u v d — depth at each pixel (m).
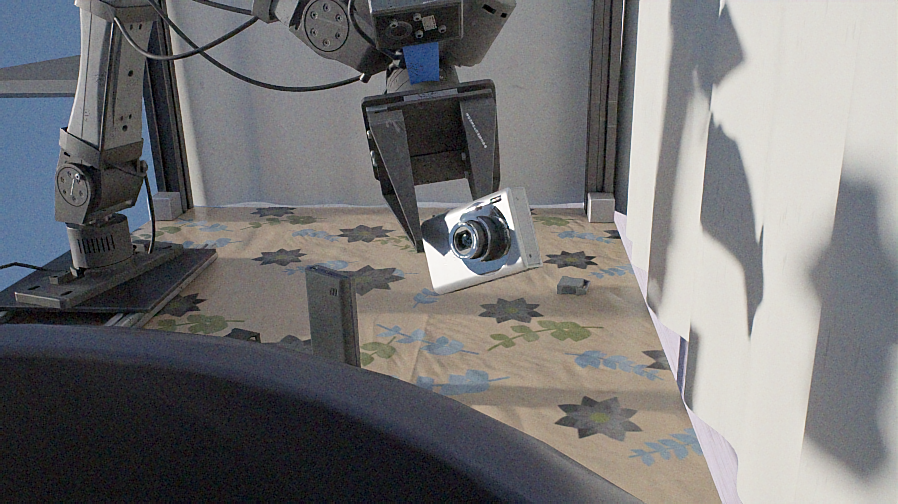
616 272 0.942
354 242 1.074
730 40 0.543
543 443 0.120
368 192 1.240
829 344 0.380
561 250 1.022
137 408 0.152
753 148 0.532
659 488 0.544
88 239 0.853
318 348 0.674
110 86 0.778
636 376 0.697
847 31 0.394
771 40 0.500
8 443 0.159
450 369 0.718
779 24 0.484
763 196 0.514
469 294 0.887
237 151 1.255
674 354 1.299
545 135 1.193
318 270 0.651
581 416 0.636
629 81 1.109
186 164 1.236
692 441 0.598
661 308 0.801
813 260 0.437
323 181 1.251
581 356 0.736
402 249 1.041
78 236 0.853
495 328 0.799
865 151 0.345
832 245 0.377
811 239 0.437
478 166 0.550
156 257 0.923
